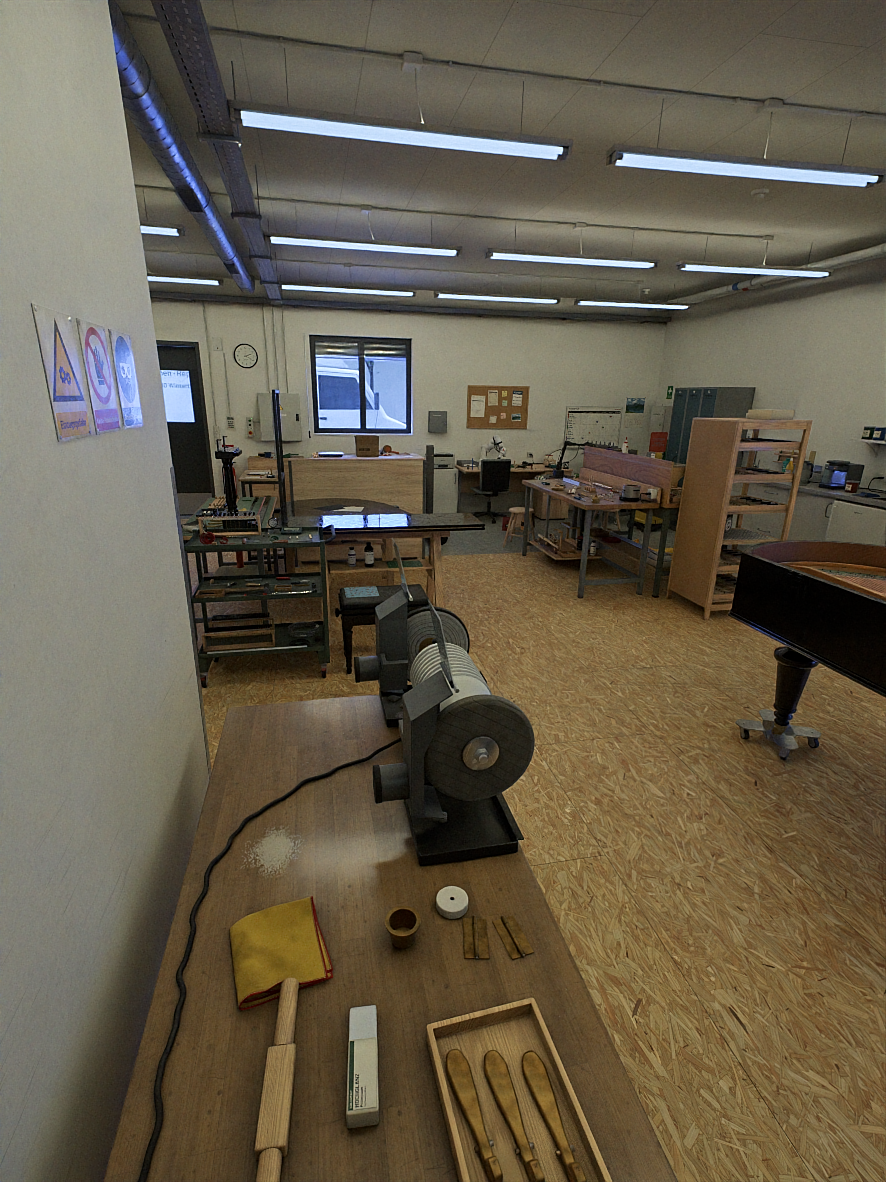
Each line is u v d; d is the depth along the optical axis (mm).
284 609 4936
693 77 2702
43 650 851
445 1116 784
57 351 952
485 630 4566
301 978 965
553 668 3945
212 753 2956
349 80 2762
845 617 2202
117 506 1201
